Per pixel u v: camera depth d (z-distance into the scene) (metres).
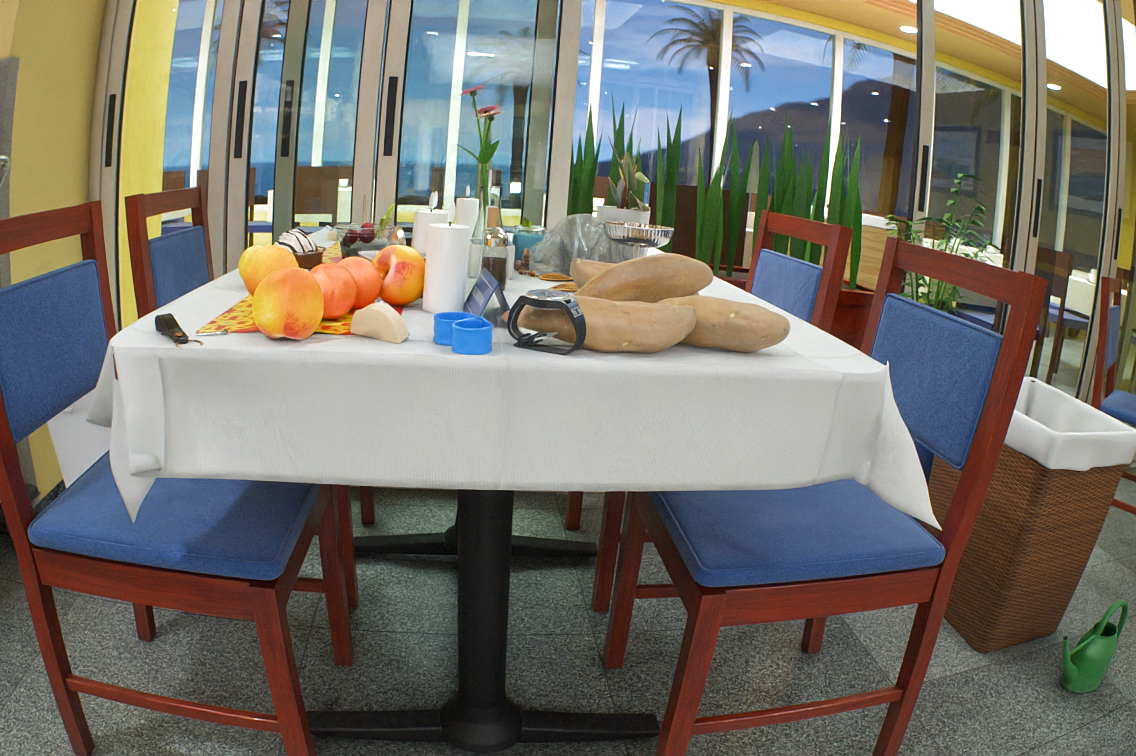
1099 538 1.864
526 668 1.331
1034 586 1.293
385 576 1.607
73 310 0.907
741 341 0.733
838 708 0.974
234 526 0.830
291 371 0.613
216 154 1.724
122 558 0.743
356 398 0.629
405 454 0.651
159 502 0.851
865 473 0.730
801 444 0.700
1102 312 1.718
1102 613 1.431
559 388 0.649
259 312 0.646
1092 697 1.111
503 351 0.686
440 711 1.108
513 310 0.696
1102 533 1.899
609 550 1.499
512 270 1.100
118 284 1.794
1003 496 1.321
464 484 0.666
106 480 0.879
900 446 0.691
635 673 1.335
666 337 0.698
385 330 0.687
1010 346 0.834
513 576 1.664
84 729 0.859
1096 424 1.345
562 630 1.466
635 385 0.657
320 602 1.468
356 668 1.270
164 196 1.328
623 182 1.455
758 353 0.762
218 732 1.021
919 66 1.890
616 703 1.243
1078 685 1.136
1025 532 1.241
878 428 0.701
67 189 1.550
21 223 0.768
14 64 1.136
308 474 0.644
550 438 0.664
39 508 1.462
